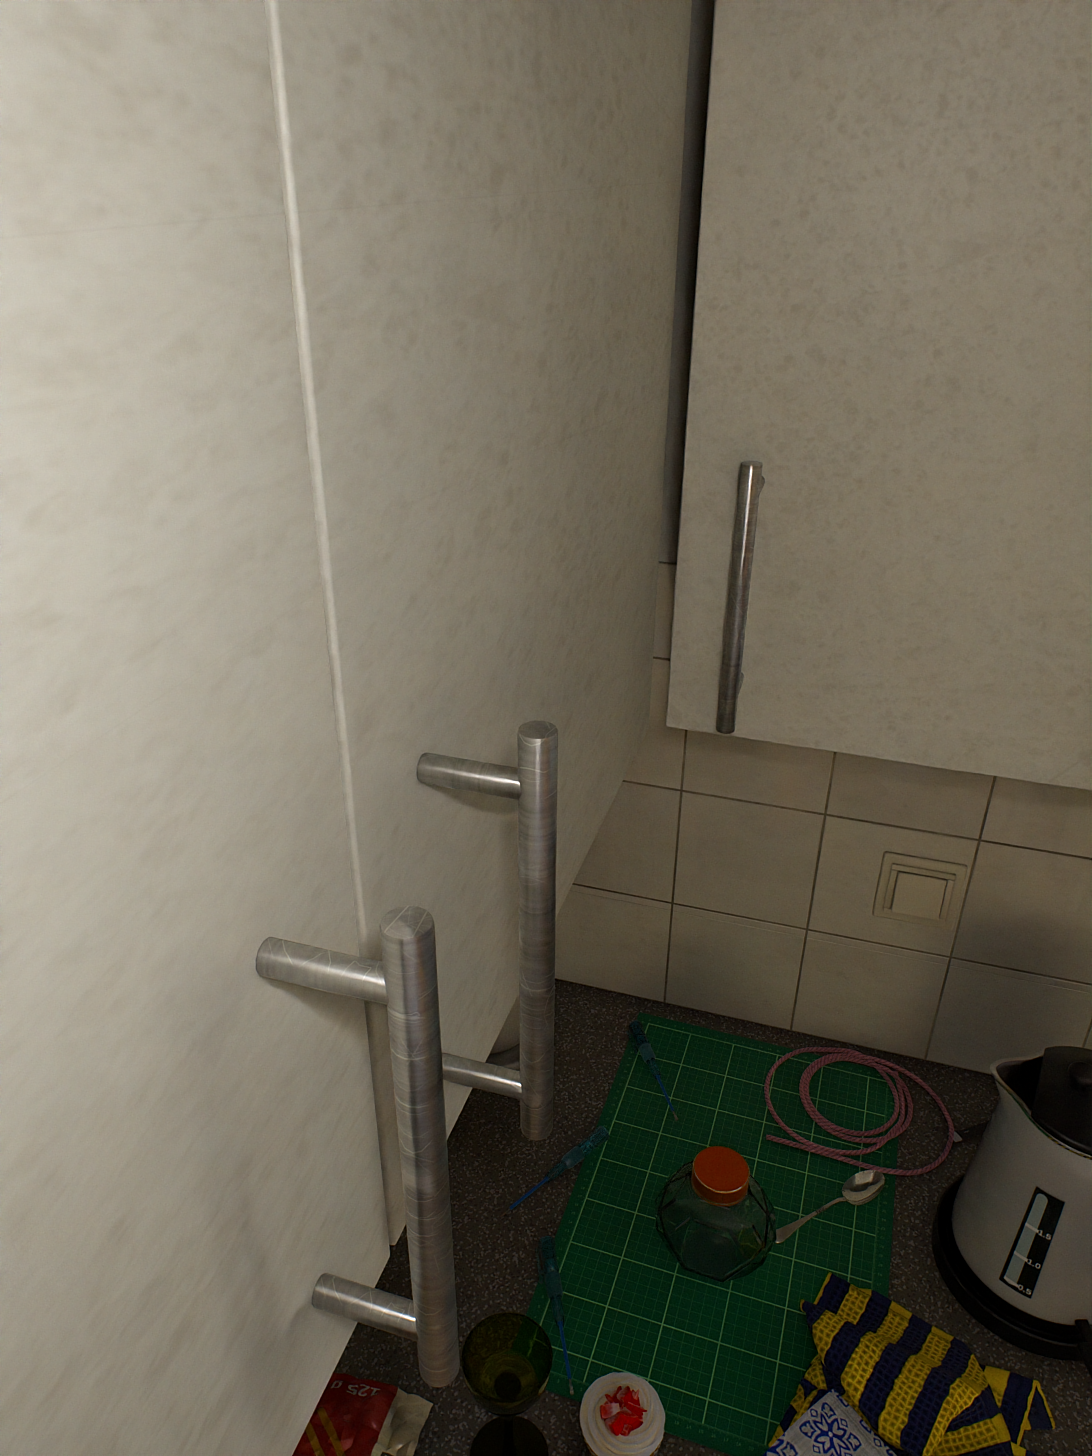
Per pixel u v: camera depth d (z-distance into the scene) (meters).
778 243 0.561
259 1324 0.277
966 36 0.496
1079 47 0.485
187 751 0.207
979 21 0.492
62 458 0.164
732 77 0.533
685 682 0.697
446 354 0.298
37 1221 0.185
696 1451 0.823
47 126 0.151
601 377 0.462
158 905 0.206
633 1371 0.875
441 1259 0.279
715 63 0.532
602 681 0.555
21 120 0.146
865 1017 1.182
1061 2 0.480
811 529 0.626
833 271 0.559
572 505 0.448
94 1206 0.200
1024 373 0.554
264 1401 0.287
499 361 0.339
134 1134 0.209
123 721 0.187
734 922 1.177
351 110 0.229
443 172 0.278
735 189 0.556
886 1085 1.149
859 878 1.102
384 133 0.245
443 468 0.309
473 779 0.318
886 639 0.642
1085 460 0.564
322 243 0.226
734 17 0.521
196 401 0.193
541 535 0.412
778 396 0.597
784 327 0.579
